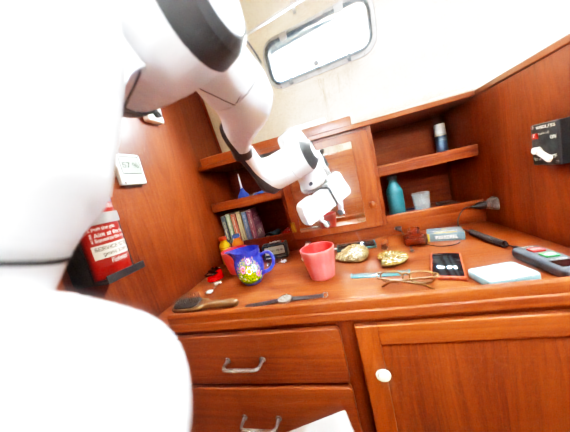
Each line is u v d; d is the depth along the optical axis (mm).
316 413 557
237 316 565
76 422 55
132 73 204
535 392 445
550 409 445
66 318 69
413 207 1102
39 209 122
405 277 580
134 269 540
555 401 440
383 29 803
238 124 405
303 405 561
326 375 531
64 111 122
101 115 145
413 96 849
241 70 334
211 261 1002
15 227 123
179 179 905
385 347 495
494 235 701
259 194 1018
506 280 449
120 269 516
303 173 583
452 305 446
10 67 107
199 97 1167
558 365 427
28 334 60
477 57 745
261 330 561
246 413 606
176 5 184
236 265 734
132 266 537
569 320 406
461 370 469
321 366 530
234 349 575
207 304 657
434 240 761
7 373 53
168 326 616
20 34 113
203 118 1169
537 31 662
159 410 72
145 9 190
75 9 138
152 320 93
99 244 491
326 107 975
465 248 661
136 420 65
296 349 536
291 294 630
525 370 442
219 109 377
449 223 873
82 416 56
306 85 969
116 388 64
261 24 885
